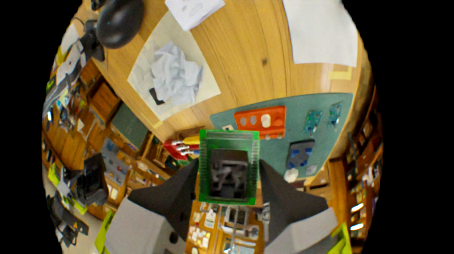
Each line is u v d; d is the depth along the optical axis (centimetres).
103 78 110.3
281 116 23.5
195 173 9.2
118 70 23.3
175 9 8.5
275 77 18.0
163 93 26.1
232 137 9.8
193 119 35.7
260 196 153.6
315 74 12.5
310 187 115.5
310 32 7.5
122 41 10.2
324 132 20.6
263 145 35.7
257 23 11.7
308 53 10.5
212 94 26.3
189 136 39.5
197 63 20.7
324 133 20.8
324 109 16.1
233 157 7.4
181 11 8.8
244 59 17.7
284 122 24.3
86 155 97.6
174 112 35.1
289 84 17.6
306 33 8.2
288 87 18.2
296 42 10.6
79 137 82.7
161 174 220.5
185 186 6.9
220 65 20.1
